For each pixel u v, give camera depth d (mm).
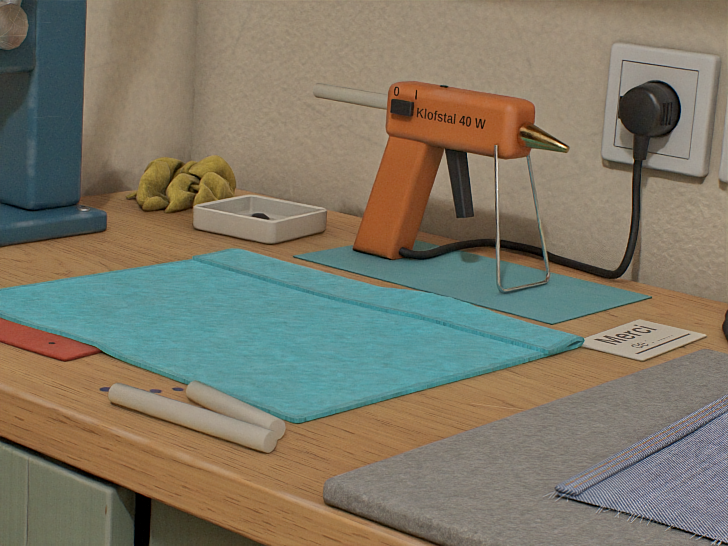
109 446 810
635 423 830
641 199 1205
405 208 1183
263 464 772
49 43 1184
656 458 772
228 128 1463
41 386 862
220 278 1104
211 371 899
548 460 768
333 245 1239
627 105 1165
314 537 729
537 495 722
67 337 954
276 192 1436
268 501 744
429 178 1186
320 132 1395
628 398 871
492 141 1123
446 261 1207
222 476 761
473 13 1279
